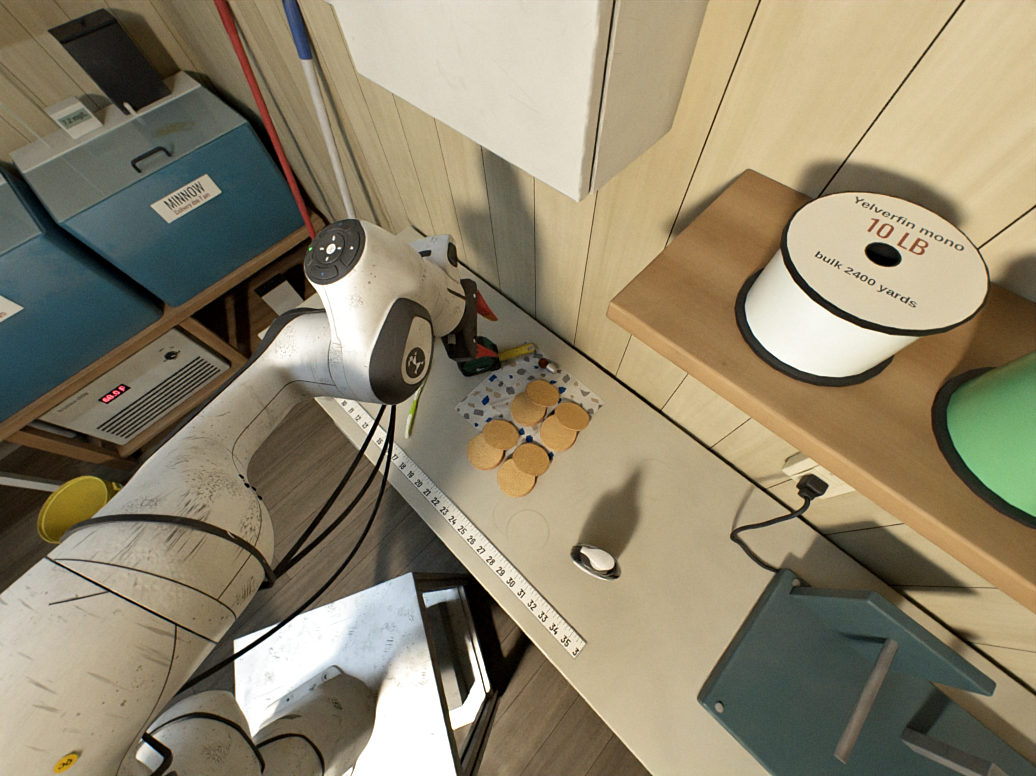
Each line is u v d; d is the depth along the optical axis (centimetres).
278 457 176.1
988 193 28.4
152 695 21.8
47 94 129.3
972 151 27.6
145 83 133.2
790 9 29.2
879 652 55.0
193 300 152.0
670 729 59.5
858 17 27.1
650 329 31.2
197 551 23.7
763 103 34.2
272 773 53.2
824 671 59.2
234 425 35.7
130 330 143.7
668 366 70.2
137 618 21.2
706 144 39.9
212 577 24.1
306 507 166.1
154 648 21.5
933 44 25.7
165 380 168.1
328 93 91.0
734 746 58.4
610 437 79.4
